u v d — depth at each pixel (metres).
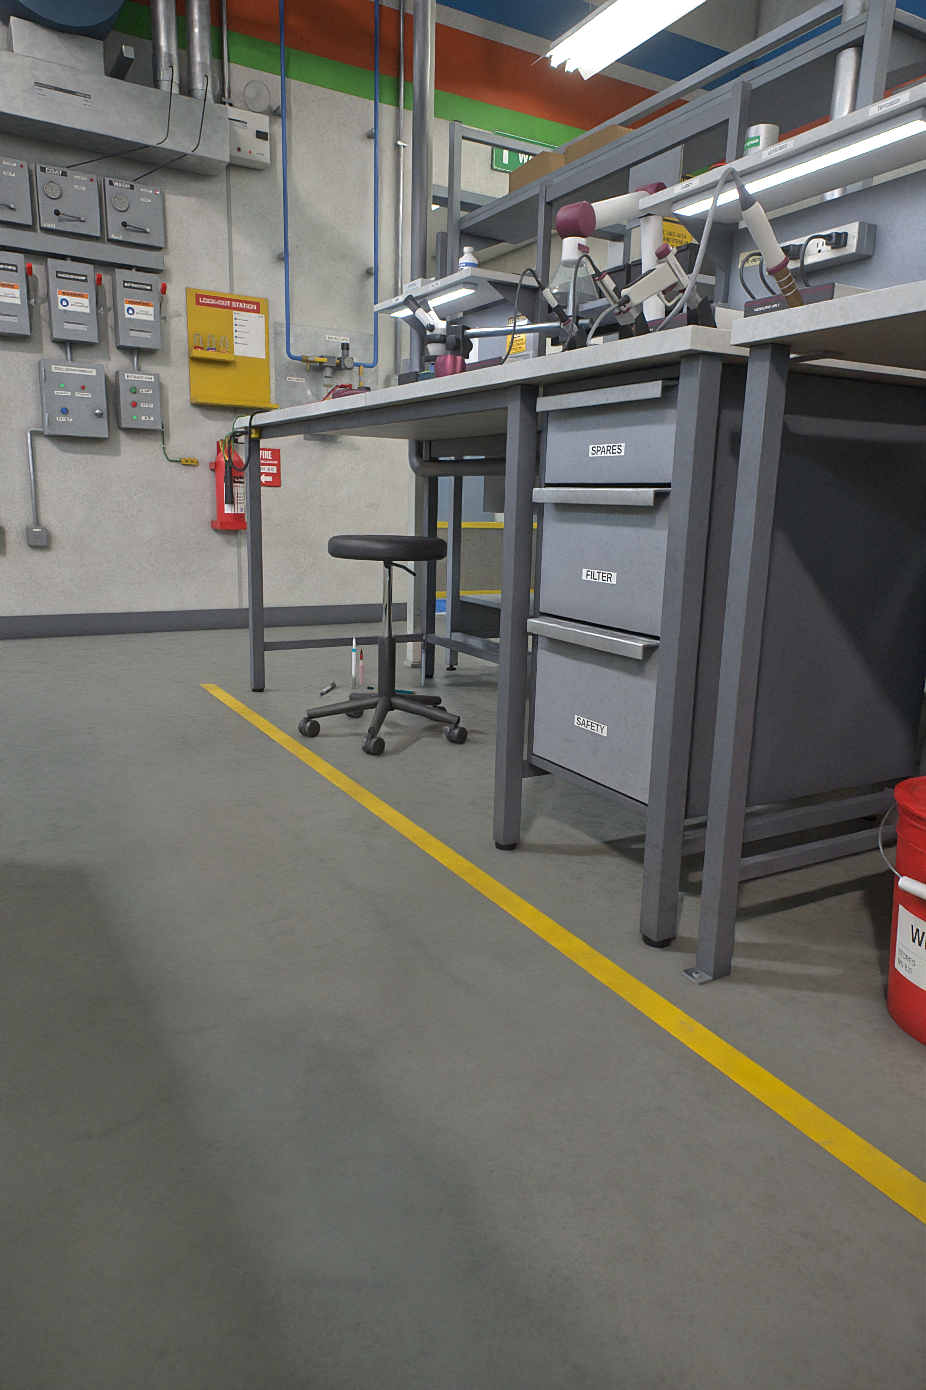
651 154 2.274
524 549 1.677
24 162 3.759
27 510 4.039
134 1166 0.940
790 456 1.423
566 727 1.637
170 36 3.818
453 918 1.498
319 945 1.398
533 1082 1.086
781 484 1.425
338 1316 0.777
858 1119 1.042
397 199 4.588
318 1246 0.847
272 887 1.598
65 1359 0.738
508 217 3.130
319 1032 1.174
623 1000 1.269
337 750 2.460
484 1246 0.851
